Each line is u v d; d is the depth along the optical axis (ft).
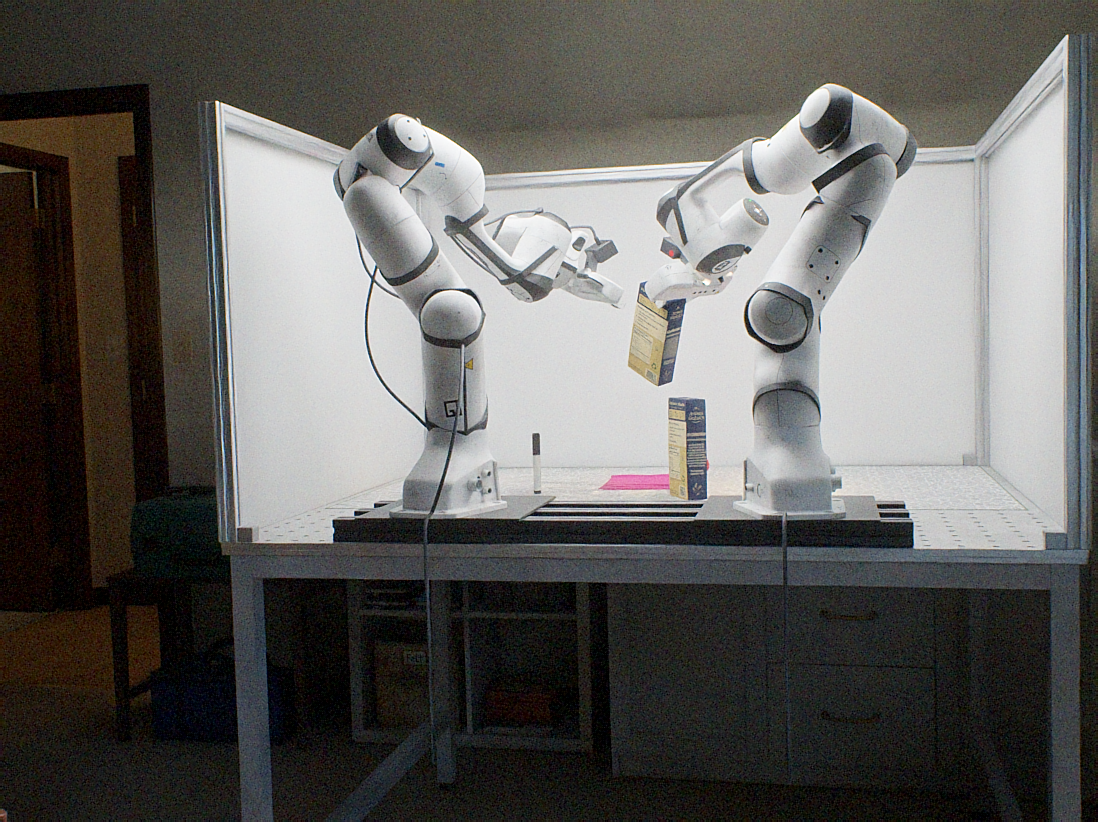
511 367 10.961
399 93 13.293
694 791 10.995
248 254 7.754
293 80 13.549
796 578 6.671
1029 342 8.012
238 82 13.692
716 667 11.078
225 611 14.181
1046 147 7.323
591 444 10.853
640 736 11.251
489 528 7.034
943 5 12.025
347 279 9.351
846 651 10.788
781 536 6.679
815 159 7.271
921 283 10.162
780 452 6.810
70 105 14.163
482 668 12.722
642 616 11.195
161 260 14.050
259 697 7.434
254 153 7.859
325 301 8.934
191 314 14.015
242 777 7.470
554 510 7.318
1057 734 6.439
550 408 10.910
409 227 7.231
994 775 9.180
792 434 6.851
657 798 10.855
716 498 7.484
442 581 11.061
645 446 10.750
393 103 13.316
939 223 10.099
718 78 12.542
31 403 19.144
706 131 12.605
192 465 14.145
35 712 14.016
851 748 10.838
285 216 8.294
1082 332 6.245
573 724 12.563
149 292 14.068
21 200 18.934
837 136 6.768
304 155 8.614
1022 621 10.473
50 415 19.251
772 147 7.394
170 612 14.282
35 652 16.777
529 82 12.973
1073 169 6.202
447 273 7.421
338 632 13.890
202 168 7.214
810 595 10.823
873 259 10.230
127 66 13.973
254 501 7.785
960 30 12.006
